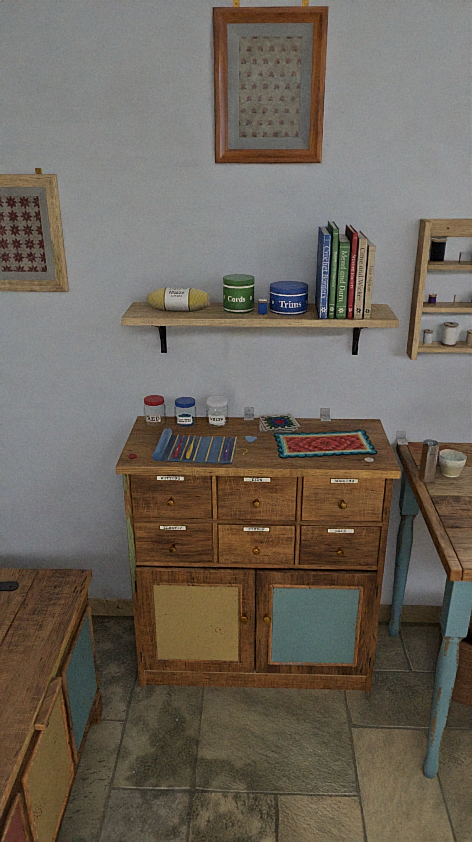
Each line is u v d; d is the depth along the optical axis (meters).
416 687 2.222
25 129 1.877
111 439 2.261
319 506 1.916
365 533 1.947
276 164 1.891
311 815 1.809
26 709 1.465
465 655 2.055
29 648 1.636
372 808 1.827
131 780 1.906
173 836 1.756
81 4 1.749
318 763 1.957
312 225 1.955
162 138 1.874
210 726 2.078
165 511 1.940
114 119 1.858
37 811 1.501
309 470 1.855
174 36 1.772
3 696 1.498
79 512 2.383
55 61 1.805
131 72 1.810
